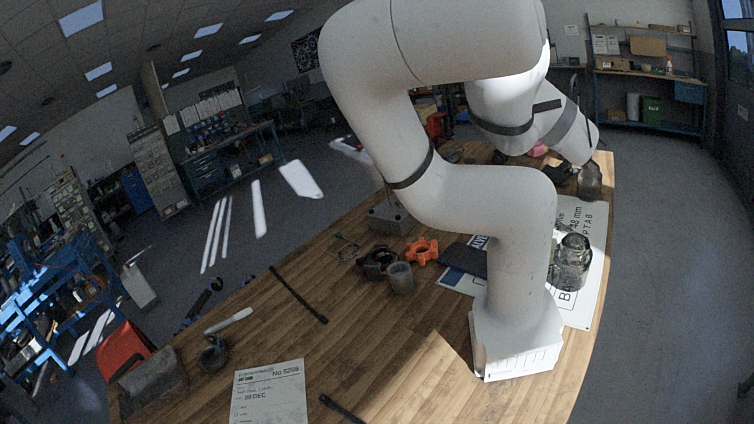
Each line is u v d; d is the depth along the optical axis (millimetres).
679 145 2160
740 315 498
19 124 2127
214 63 8033
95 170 4906
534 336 308
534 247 265
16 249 1011
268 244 2706
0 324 720
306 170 4578
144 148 3656
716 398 331
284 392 402
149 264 3016
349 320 526
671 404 509
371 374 408
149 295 2089
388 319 506
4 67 846
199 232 3489
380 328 491
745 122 887
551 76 3585
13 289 981
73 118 4177
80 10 1352
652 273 1130
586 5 2588
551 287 448
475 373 355
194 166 4023
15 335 1089
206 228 3545
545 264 286
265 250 2615
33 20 810
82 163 4596
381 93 205
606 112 2976
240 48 7519
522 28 118
